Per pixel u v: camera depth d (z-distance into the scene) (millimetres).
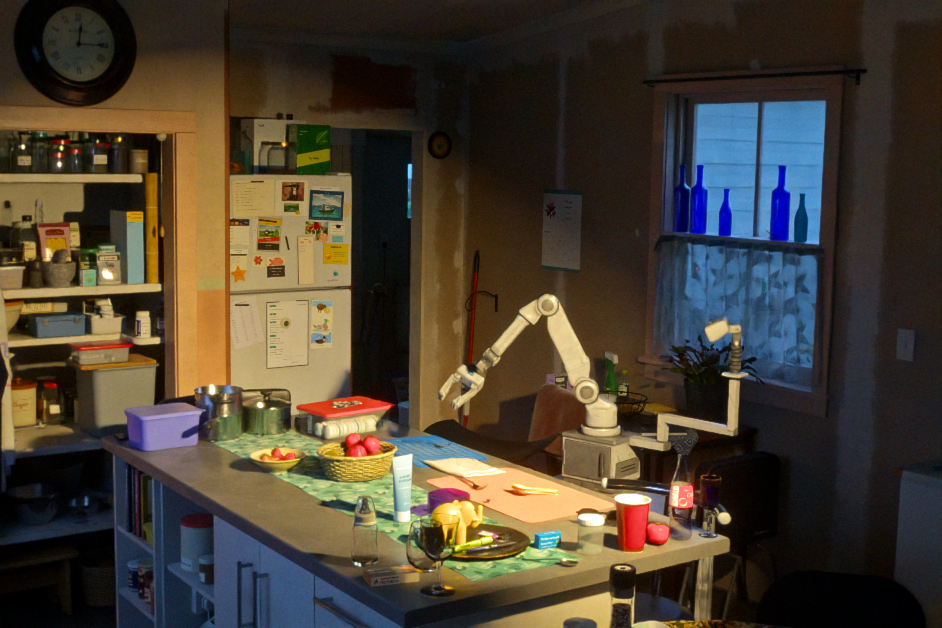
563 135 6120
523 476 3640
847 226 4763
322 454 3534
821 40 4811
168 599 3815
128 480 3967
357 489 3472
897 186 4568
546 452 5153
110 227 5045
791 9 4922
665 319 5650
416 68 6577
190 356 4918
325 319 5646
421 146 6670
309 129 5653
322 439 4074
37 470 5345
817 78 4816
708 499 3074
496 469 3668
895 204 4580
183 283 4868
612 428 3907
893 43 4545
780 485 5109
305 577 2969
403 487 3158
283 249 5486
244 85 6030
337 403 4167
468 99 6759
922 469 4063
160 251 5010
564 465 3966
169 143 4829
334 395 5718
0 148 5196
